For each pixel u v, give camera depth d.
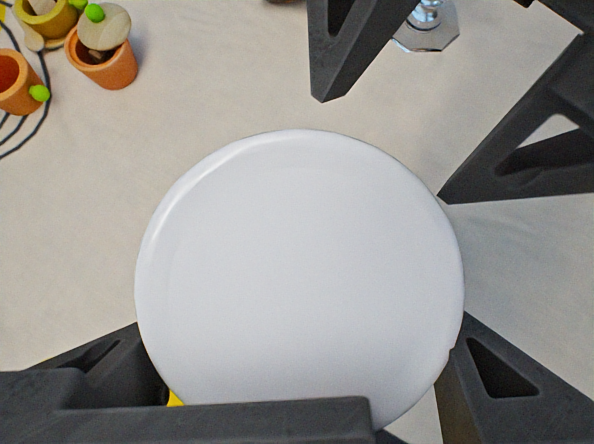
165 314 0.106
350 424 0.067
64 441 0.069
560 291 0.351
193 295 0.106
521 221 0.368
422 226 0.102
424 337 0.107
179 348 0.108
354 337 0.107
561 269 0.356
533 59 0.408
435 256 0.103
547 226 0.366
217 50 0.422
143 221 0.379
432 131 0.392
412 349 0.107
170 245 0.104
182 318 0.107
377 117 0.397
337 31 0.109
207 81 0.413
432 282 0.104
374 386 0.109
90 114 0.408
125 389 0.098
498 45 0.413
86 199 0.386
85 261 0.371
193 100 0.408
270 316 0.106
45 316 0.360
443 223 0.102
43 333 0.356
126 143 0.399
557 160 0.084
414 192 0.101
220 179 0.101
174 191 0.101
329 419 0.068
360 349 0.107
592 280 0.353
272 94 0.407
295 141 0.099
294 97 0.405
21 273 0.370
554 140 0.100
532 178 0.086
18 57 0.380
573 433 0.086
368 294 0.105
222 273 0.105
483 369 0.110
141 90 0.413
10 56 0.381
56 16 0.395
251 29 0.427
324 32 0.105
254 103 0.405
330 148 0.099
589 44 0.060
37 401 0.076
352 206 0.102
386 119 0.396
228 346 0.108
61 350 0.352
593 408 0.090
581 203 0.370
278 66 0.415
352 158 0.100
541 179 0.083
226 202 0.102
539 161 0.089
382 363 0.108
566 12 0.060
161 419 0.071
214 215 0.103
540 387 0.095
